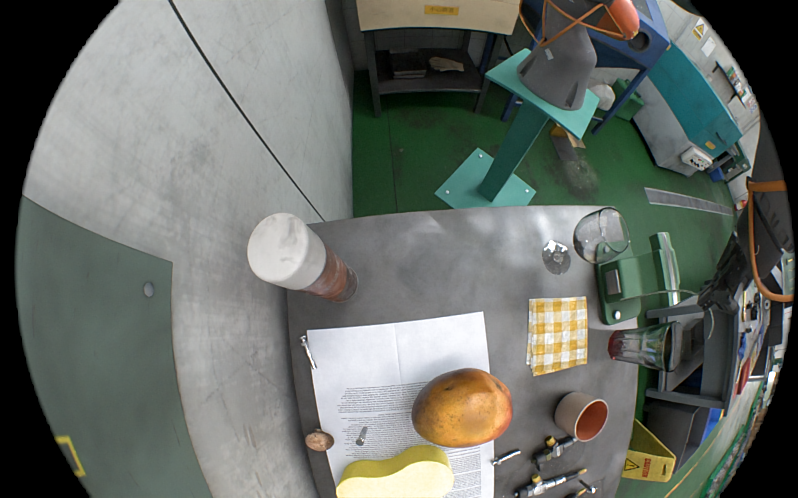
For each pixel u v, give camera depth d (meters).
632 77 1.254
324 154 0.807
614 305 0.399
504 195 1.354
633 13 0.151
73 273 0.054
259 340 0.342
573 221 0.449
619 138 1.507
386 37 1.312
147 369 0.115
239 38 0.228
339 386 0.392
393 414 0.382
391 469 0.323
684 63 0.522
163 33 0.082
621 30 0.219
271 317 0.393
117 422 0.063
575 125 0.544
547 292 0.421
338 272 0.302
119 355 0.089
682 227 1.346
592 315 0.410
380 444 0.370
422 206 1.354
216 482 0.150
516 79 0.577
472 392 0.291
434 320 0.414
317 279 0.249
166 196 0.170
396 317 0.416
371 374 0.396
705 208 1.411
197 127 0.202
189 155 0.198
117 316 0.095
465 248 0.438
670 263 0.302
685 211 1.383
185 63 0.142
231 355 0.264
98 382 0.060
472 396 0.287
